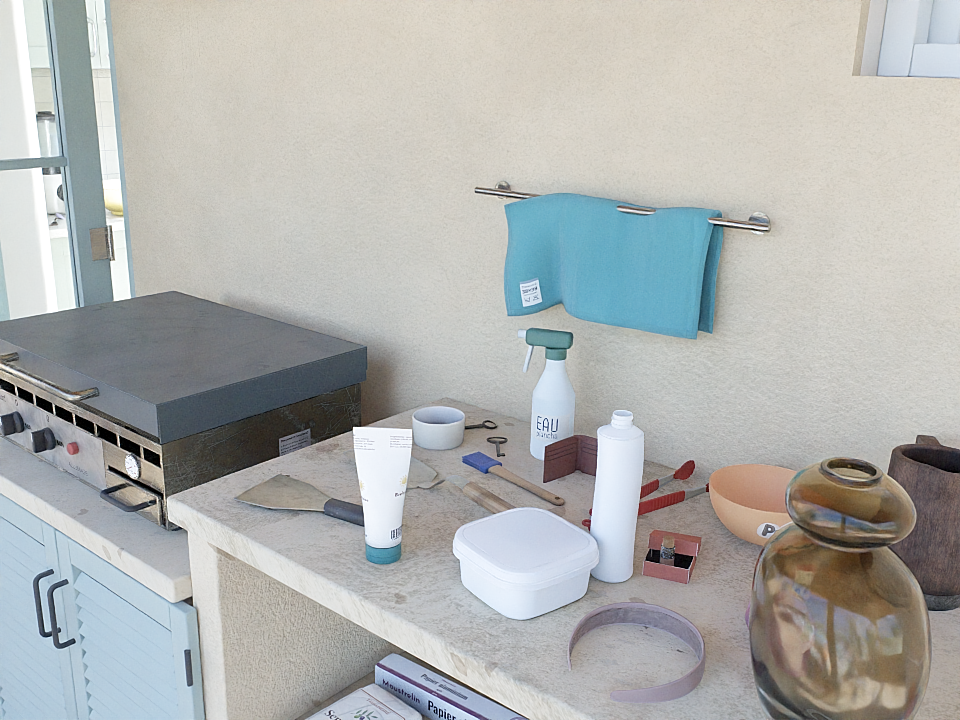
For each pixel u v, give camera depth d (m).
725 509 1.232
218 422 1.537
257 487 1.373
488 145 1.610
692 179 1.382
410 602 1.111
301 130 1.908
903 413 1.260
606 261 1.432
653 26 1.370
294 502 1.330
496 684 0.995
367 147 1.798
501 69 1.559
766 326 1.358
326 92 1.837
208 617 1.418
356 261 1.887
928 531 1.088
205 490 1.384
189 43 2.082
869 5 1.205
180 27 2.091
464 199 1.671
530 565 1.064
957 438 1.223
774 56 1.267
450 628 1.062
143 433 1.500
